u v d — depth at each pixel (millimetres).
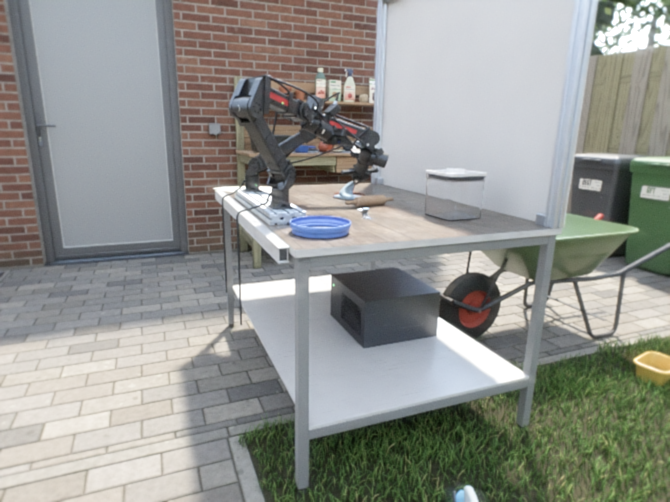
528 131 1567
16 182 3309
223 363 2105
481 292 2331
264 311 2126
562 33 1411
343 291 1925
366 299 1751
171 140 3744
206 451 1531
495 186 1738
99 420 1684
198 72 3577
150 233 3874
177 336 2371
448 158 1997
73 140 3499
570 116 1366
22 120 3247
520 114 1594
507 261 2292
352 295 1838
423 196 2126
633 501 1324
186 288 3081
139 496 1340
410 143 2276
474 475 1429
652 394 1853
